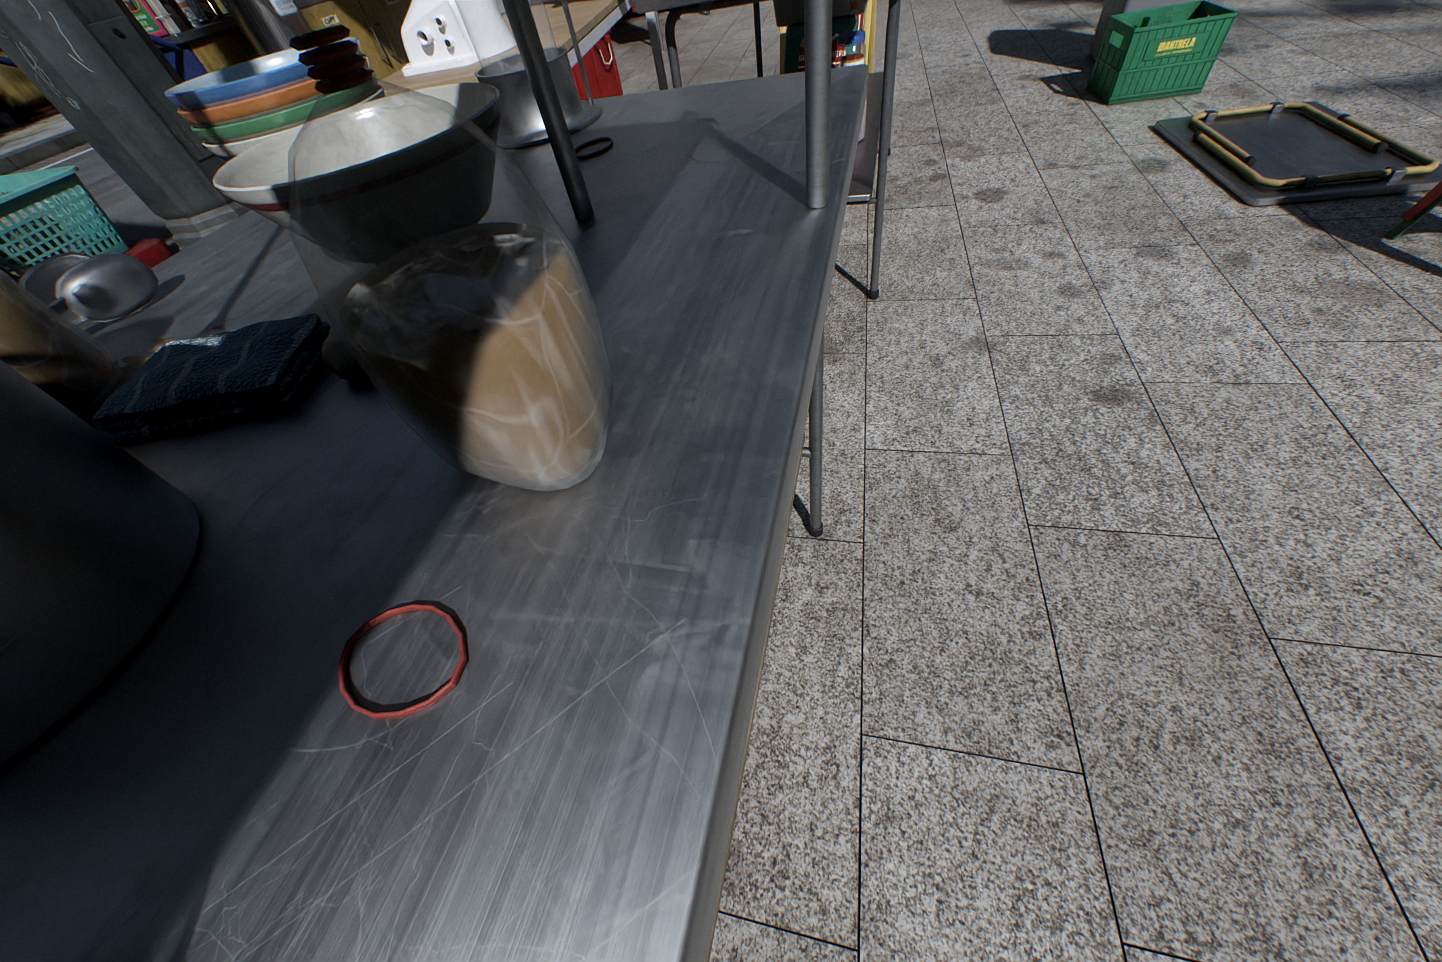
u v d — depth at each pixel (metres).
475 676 0.158
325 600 0.186
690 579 0.168
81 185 1.435
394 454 0.234
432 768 0.142
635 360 0.251
